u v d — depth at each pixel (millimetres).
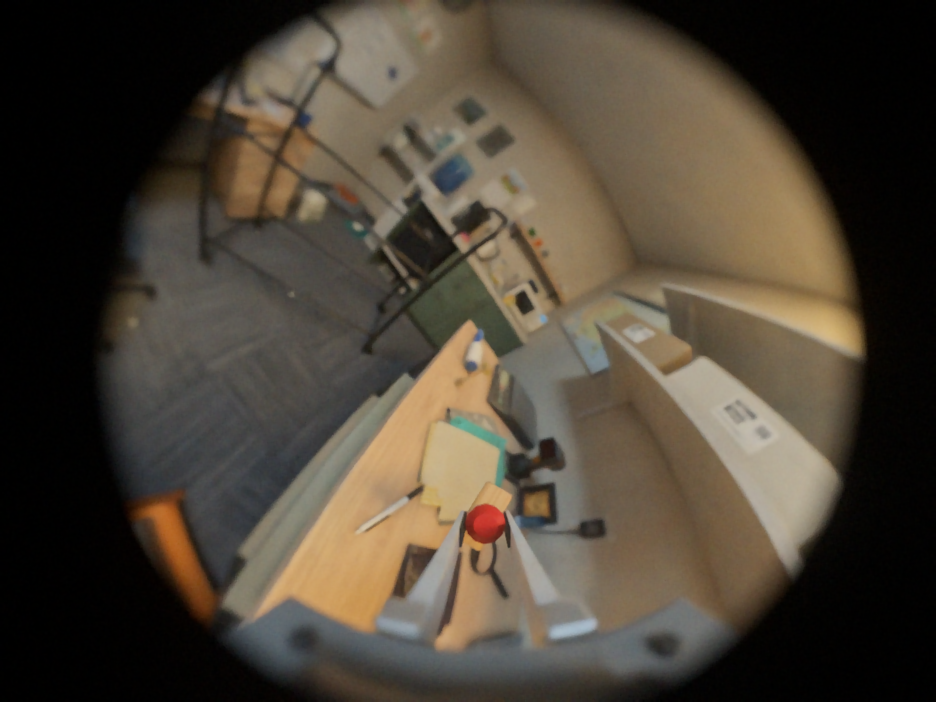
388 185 1549
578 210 1383
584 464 502
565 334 1314
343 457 475
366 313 1351
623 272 1543
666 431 290
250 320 588
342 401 928
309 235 1044
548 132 1030
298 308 862
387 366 1335
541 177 1298
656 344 352
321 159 935
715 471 126
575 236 1520
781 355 119
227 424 384
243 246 572
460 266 1404
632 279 1296
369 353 1202
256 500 361
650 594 133
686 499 217
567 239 1556
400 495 225
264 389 579
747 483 73
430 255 1148
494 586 234
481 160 1306
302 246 971
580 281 1731
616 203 1215
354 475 189
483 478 348
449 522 258
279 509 386
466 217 1355
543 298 1917
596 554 270
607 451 485
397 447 264
